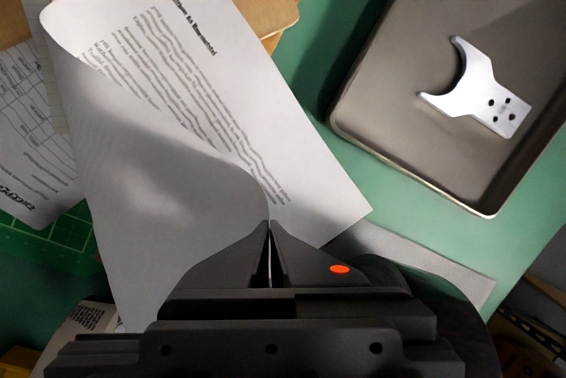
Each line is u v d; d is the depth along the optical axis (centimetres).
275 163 20.0
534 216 27.1
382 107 22.8
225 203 16.3
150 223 16.4
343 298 6.9
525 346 124.6
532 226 27.3
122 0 17.8
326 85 22.2
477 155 24.7
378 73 22.2
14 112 18.8
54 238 22.4
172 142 15.5
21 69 18.6
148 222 16.4
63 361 5.7
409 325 6.1
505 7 22.0
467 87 22.6
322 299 6.9
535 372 108.3
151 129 15.3
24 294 23.5
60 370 5.6
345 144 23.5
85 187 16.7
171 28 18.6
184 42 18.7
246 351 5.6
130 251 16.7
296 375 5.6
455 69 22.7
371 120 23.0
